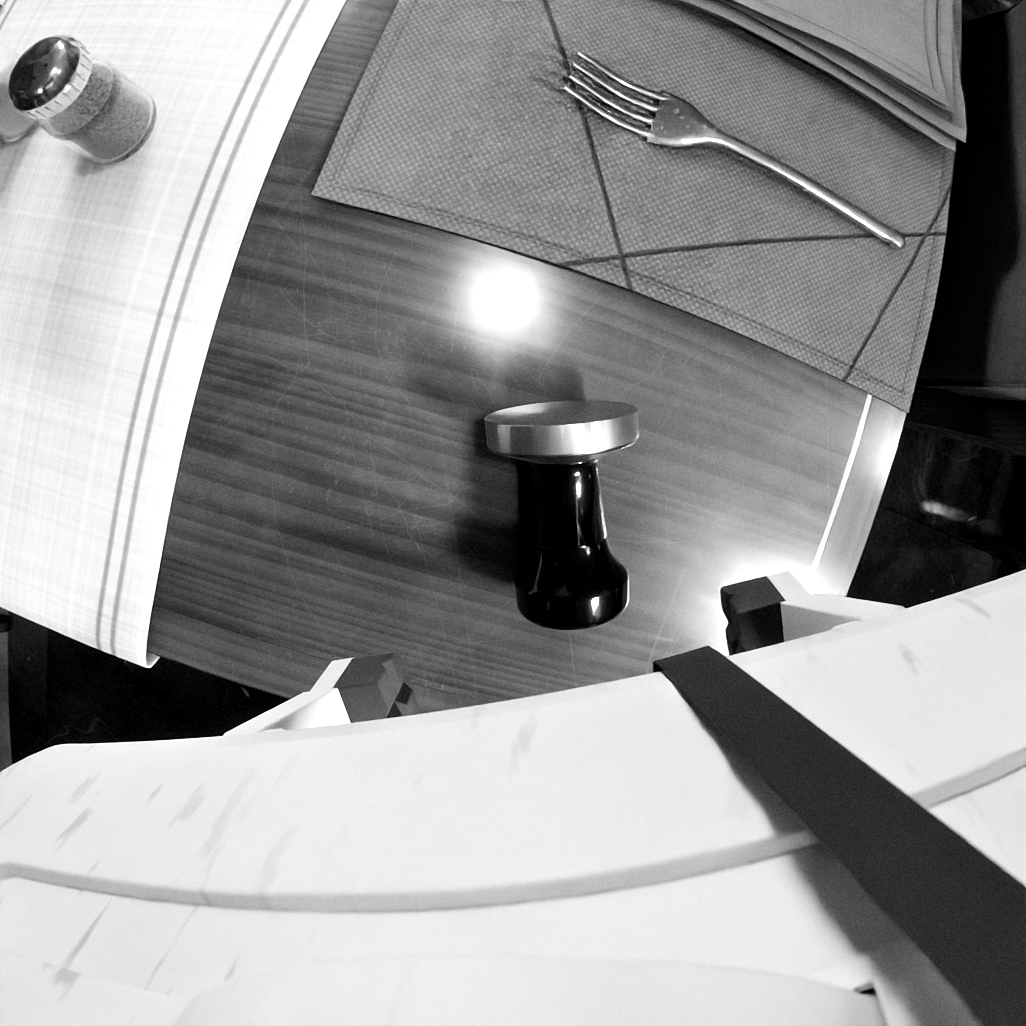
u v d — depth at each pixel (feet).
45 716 3.474
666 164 0.889
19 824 0.239
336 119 0.837
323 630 0.989
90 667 3.443
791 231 0.926
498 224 0.885
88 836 0.228
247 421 0.916
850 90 0.881
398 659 0.462
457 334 0.922
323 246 0.877
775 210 0.917
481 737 0.262
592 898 0.172
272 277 0.878
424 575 0.987
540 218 0.889
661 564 1.020
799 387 0.985
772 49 0.857
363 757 0.265
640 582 1.022
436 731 0.274
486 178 0.871
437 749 0.260
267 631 0.980
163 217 0.834
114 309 0.854
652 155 0.885
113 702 3.501
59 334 0.850
